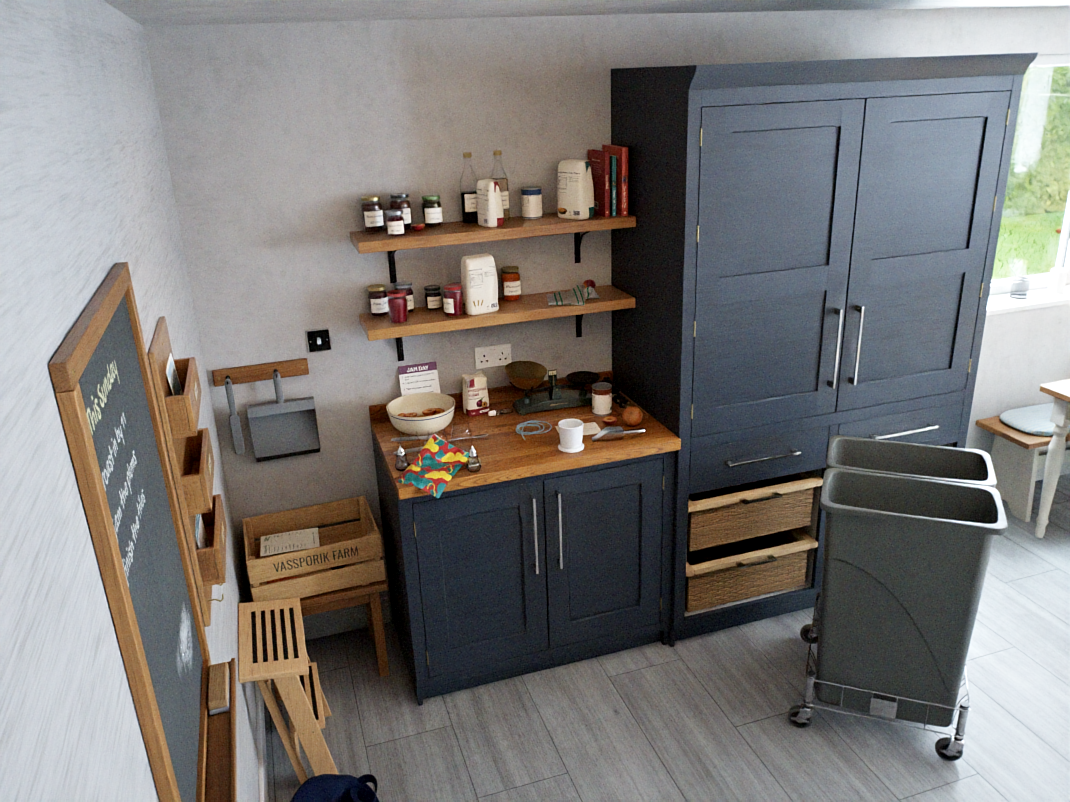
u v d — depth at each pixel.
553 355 3.399
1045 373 4.279
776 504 3.256
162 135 2.691
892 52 3.416
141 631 1.173
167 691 1.296
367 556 3.026
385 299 3.025
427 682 3.029
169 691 1.312
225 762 1.493
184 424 1.757
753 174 2.747
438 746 2.888
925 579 2.540
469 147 3.025
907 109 2.833
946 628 2.576
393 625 3.538
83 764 0.844
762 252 2.854
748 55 3.232
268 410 3.034
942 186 2.990
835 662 2.768
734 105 2.650
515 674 3.202
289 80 2.775
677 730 2.914
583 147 3.153
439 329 2.963
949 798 2.597
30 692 0.725
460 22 2.877
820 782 2.677
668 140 2.744
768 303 2.928
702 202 2.714
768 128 2.699
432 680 3.033
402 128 2.933
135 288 1.658
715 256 2.793
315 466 3.245
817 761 2.758
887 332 3.130
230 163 2.803
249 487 3.192
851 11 3.302
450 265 3.147
